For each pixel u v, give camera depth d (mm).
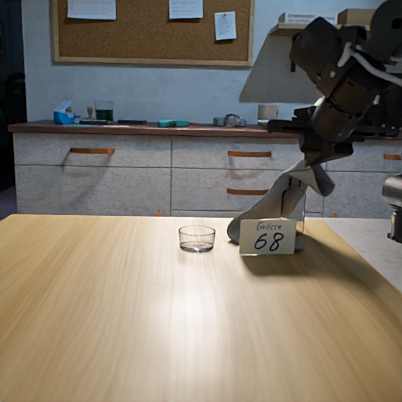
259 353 433
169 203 1930
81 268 635
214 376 396
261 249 705
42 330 466
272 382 390
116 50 2235
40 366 405
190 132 1860
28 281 587
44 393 368
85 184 1908
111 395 368
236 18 2214
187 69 2269
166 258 682
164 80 2278
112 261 664
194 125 2103
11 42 6779
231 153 1871
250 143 1884
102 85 2278
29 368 401
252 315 509
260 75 2281
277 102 2309
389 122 932
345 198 1938
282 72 2279
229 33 2219
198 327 480
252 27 2217
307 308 529
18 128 1846
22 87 6149
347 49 557
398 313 522
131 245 737
